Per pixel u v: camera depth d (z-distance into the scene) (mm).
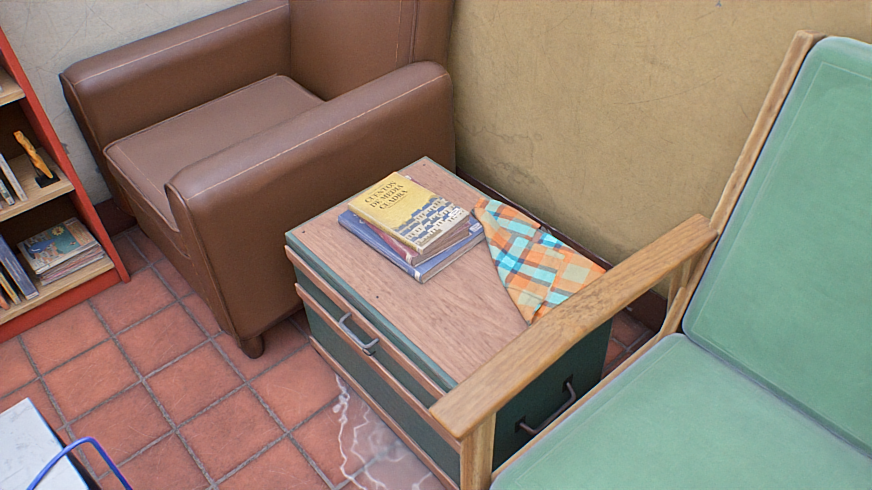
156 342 1864
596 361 1487
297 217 1576
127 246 2161
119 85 1816
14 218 1960
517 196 1992
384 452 1586
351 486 1528
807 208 1075
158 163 1760
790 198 1095
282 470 1565
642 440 1120
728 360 1258
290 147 1487
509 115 1839
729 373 1248
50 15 1764
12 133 1841
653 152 1514
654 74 1410
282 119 1865
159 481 1560
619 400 1196
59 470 968
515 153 1900
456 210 1404
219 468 1577
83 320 1937
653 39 1371
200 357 1819
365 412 1668
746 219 1163
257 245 1537
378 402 1577
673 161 1483
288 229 1576
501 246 1403
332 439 1618
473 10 1744
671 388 1212
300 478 1549
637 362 1279
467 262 1402
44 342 1884
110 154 1828
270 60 2082
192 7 2002
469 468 1083
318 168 1542
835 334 1085
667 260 1167
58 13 1774
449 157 1845
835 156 1030
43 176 1793
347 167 1602
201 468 1579
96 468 1592
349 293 1362
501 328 1269
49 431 1017
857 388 1087
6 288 1817
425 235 1354
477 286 1351
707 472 1066
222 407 1699
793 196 1090
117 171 1799
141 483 1559
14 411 1046
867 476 1088
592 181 1713
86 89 1774
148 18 1934
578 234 1860
